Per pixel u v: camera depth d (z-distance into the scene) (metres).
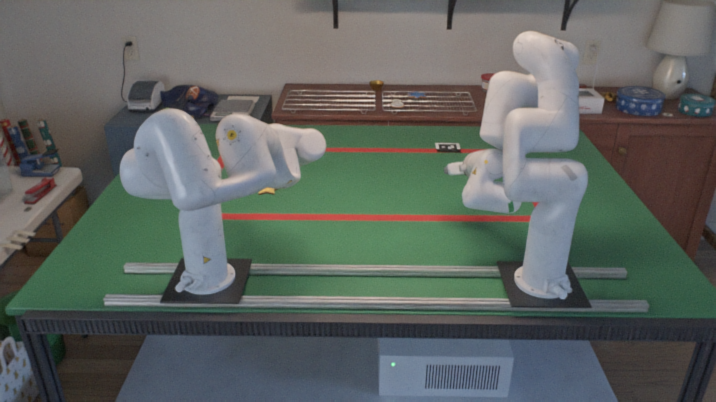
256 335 1.383
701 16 2.561
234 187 1.039
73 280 1.496
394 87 2.937
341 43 2.920
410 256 1.594
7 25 2.923
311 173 2.041
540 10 2.825
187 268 1.407
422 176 2.022
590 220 1.764
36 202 2.141
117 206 1.833
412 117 2.585
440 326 1.364
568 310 1.390
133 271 1.519
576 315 1.382
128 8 2.871
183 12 2.873
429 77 2.984
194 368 2.139
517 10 2.828
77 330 1.390
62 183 2.278
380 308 1.396
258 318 1.373
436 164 2.107
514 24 2.857
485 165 1.464
